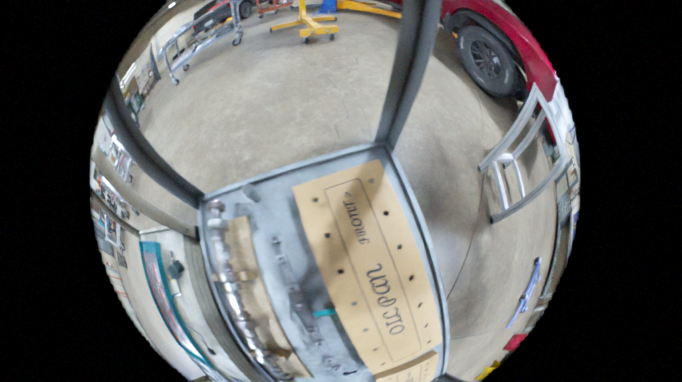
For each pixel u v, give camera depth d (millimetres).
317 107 857
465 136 811
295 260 365
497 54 512
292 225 395
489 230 601
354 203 367
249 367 225
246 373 168
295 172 444
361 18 1670
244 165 737
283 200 417
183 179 312
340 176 390
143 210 186
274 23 1703
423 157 749
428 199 675
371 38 1268
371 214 358
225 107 900
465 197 674
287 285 341
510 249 530
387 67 1029
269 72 1017
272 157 750
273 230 390
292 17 1800
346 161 455
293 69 1013
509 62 401
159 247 326
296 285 329
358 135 789
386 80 960
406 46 211
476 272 527
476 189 687
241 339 255
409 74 270
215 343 217
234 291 270
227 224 336
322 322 306
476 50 862
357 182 384
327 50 1124
